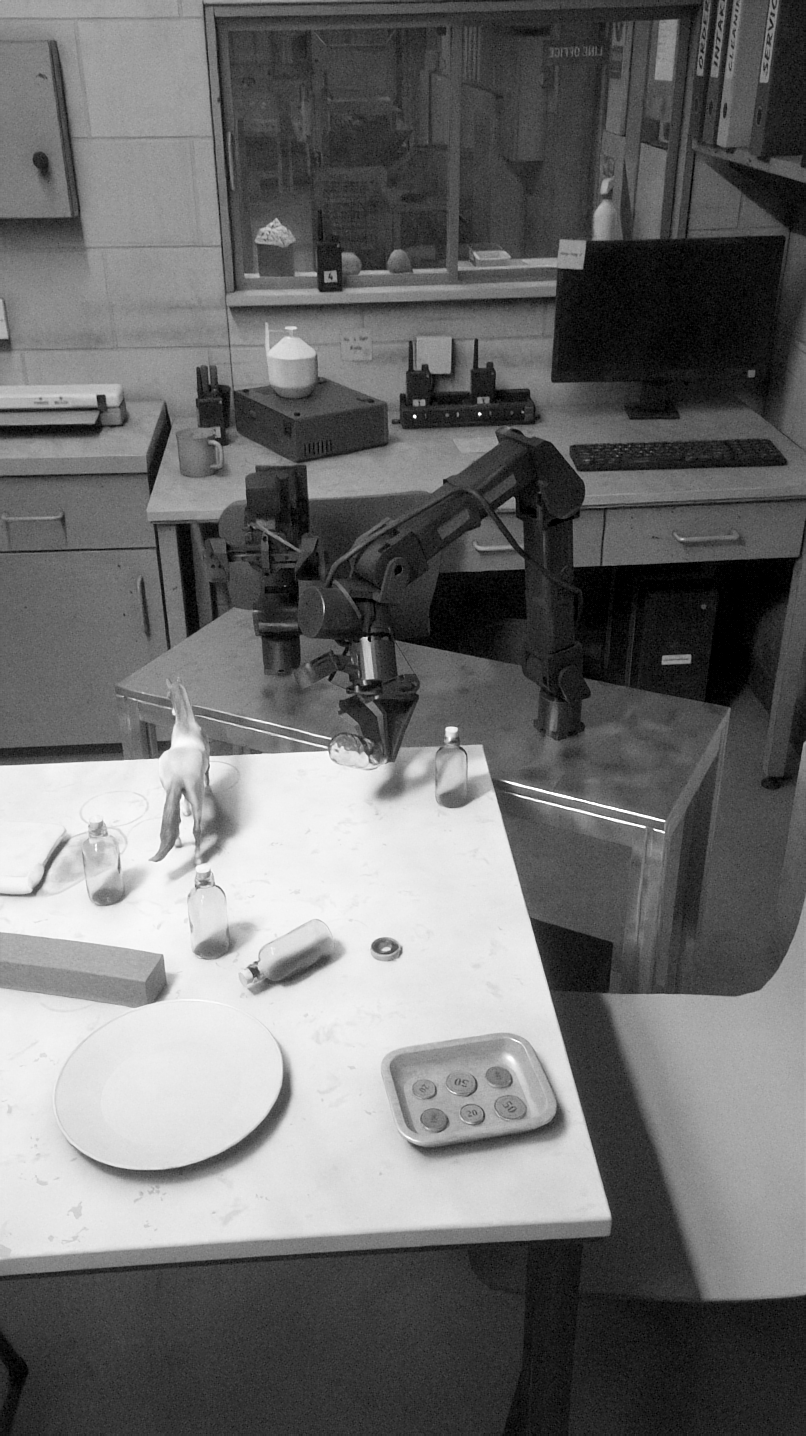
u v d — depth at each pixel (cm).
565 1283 105.6
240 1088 111.1
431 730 179.4
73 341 303.3
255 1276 180.6
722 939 244.5
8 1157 105.6
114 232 292.4
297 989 122.9
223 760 162.3
